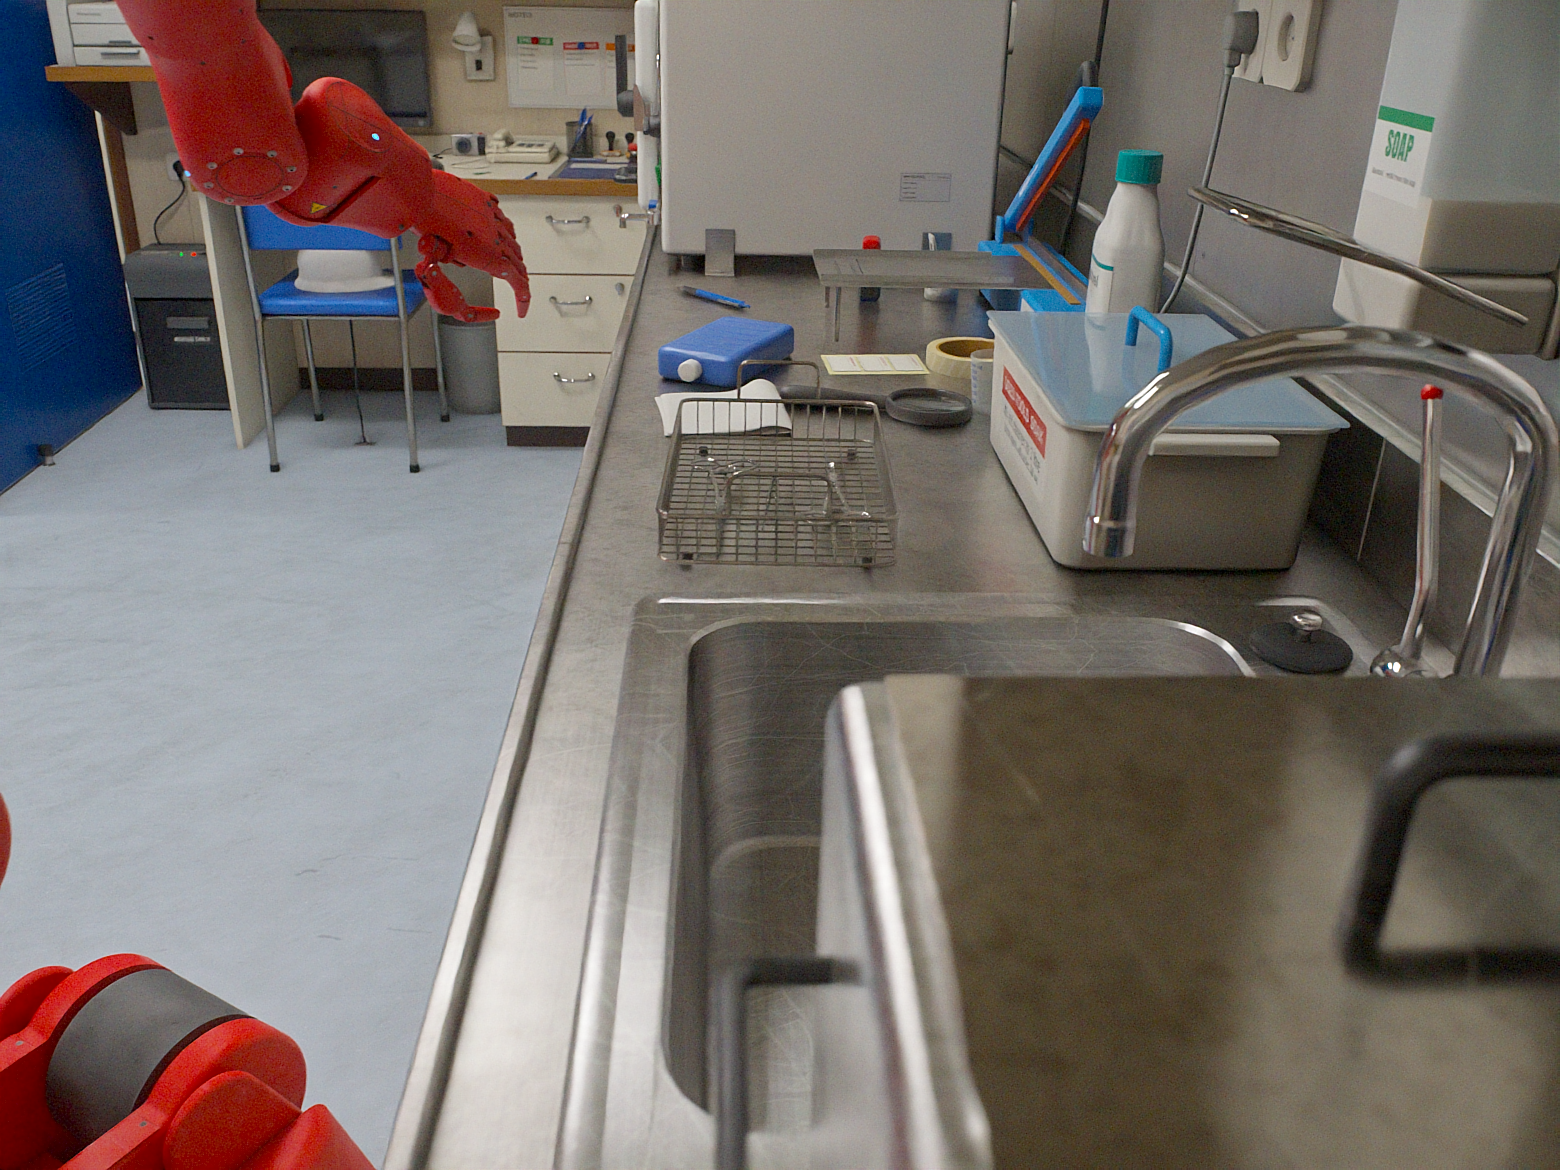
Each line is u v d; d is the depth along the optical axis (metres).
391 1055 1.727
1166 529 0.956
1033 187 1.589
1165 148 1.499
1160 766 0.316
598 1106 0.507
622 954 0.586
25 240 3.541
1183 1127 0.217
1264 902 0.270
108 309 4.034
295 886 2.034
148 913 1.968
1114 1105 0.221
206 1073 1.089
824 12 1.720
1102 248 1.238
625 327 1.527
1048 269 1.600
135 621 2.816
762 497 1.066
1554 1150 0.214
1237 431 0.917
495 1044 0.539
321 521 3.328
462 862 2.099
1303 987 0.248
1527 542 0.632
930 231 1.845
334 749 2.385
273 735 2.422
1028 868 0.279
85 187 3.876
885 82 1.759
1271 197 1.206
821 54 1.741
